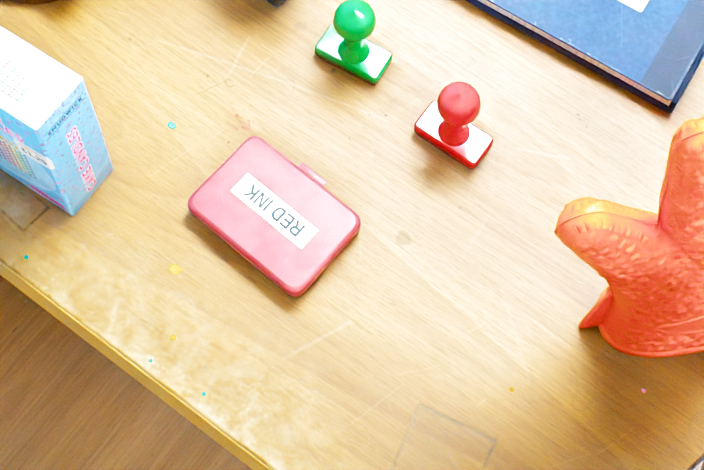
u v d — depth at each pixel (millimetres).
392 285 784
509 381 757
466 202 817
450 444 735
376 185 819
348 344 762
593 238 619
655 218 651
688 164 567
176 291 772
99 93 840
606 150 845
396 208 812
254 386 744
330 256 774
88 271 774
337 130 838
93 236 786
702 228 625
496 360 763
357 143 834
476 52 879
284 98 848
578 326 779
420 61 872
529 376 760
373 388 749
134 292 769
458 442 736
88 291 768
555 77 873
